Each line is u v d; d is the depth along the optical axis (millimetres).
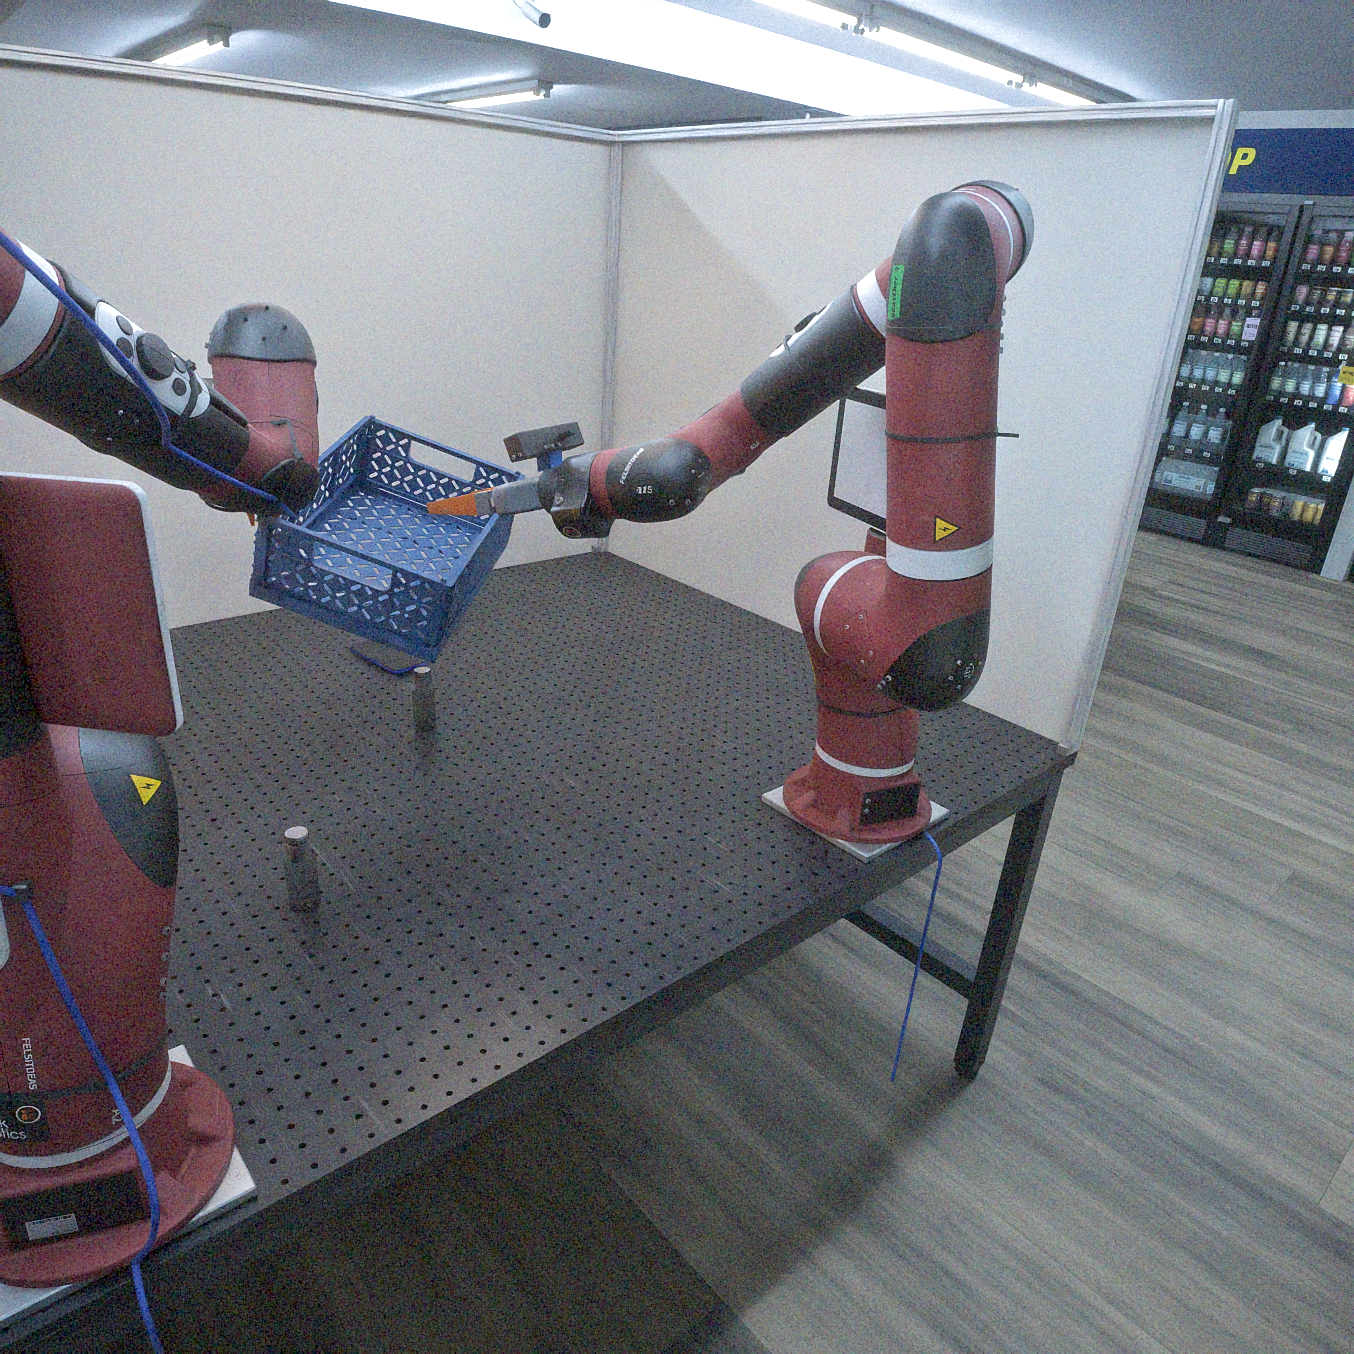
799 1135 1697
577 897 1128
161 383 649
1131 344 1352
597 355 2213
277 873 1129
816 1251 1492
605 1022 951
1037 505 1520
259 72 6278
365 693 1588
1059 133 1356
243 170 1596
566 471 1137
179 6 4451
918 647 973
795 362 1072
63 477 535
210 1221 722
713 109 6809
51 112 1393
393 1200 1524
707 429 1152
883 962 2142
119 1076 654
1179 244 1273
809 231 1729
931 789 1417
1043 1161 1672
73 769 639
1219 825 2782
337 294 1775
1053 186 1382
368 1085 855
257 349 821
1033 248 1427
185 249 1581
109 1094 658
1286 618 4653
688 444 1091
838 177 1656
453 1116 849
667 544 2236
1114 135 1301
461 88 6565
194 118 1520
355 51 5416
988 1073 1856
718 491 2066
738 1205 1560
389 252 1812
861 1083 1816
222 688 1569
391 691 1601
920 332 836
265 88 1556
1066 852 2601
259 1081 849
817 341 1050
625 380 2215
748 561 2046
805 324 1074
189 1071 825
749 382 1130
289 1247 1436
